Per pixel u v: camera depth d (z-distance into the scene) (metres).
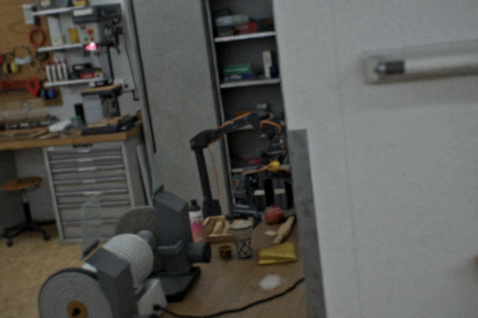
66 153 5.510
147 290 2.224
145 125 5.570
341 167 1.477
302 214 1.521
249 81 5.377
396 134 1.433
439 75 1.348
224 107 5.884
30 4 6.037
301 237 1.534
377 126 1.438
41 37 6.097
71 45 5.782
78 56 6.084
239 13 5.659
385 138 1.441
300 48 1.435
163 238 2.429
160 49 5.392
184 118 5.487
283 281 2.442
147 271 2.272
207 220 3.147
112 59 6.019
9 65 6.180
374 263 1.513
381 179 1.464
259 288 2.409
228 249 2.716
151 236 2.475
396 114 1.423
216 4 5.684
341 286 1.543
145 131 5.583
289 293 2.338
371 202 1.481
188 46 5.335
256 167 2.782
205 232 3.017
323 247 1.530
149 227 2.475
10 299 4.720
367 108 1.434
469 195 1.430
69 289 1.951
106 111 6.087
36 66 6.176
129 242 2.260
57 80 5.932
